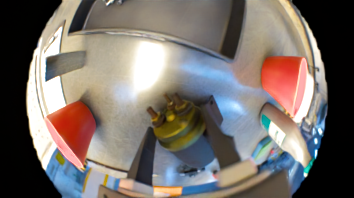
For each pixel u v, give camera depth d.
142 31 0.074
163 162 0.211
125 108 0.146
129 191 0.051
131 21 0.093
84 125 0.109
